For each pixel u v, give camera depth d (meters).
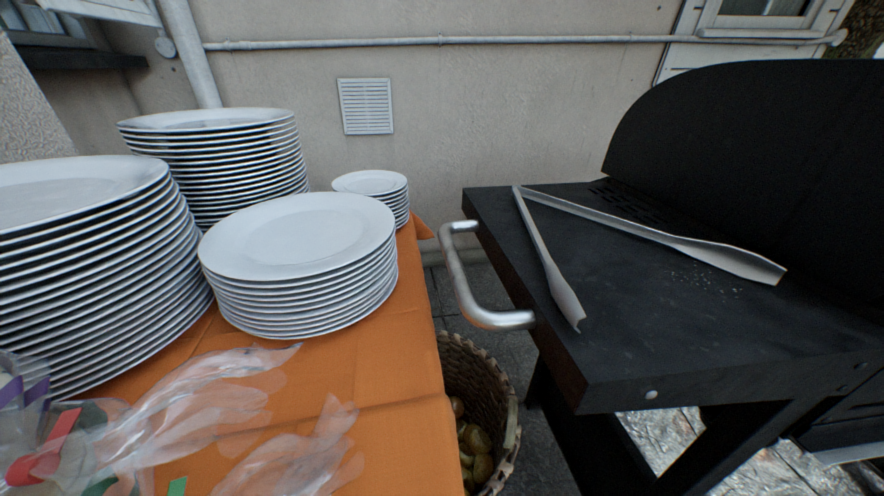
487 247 0.483
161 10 1.104
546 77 1.389
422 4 1.190
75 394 0.324
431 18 1.217
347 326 0.439
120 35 1.127
